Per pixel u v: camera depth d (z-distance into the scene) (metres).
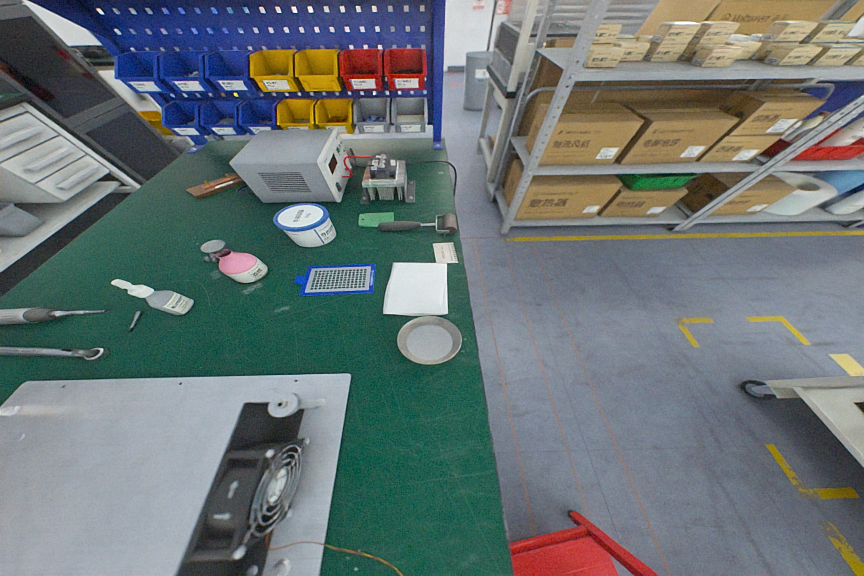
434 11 0.596
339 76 0.659
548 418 1.008
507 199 1.720
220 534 0.216
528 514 0.832
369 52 0.666
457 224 0.612
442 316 0.451
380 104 0.784
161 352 0.411
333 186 0.609
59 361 0.402
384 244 0.569
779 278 1.452
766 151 1.312
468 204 1.919
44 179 1.357
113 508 0.285
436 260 0.536
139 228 0.608
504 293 1.395
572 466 0.911
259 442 0.290
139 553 0.263
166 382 0.372
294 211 0.534
